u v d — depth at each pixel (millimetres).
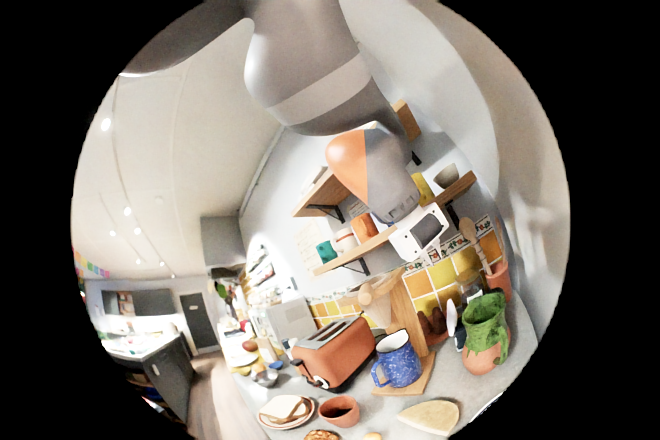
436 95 226
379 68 528
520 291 154
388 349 291
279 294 1293
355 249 488
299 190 1052
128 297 1596
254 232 1711
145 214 1117
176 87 429
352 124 147
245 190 1843
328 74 90
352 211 754
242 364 537
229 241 1969
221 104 793
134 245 1296
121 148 367
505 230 263
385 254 638
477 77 57
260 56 72
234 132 1087
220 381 1223
